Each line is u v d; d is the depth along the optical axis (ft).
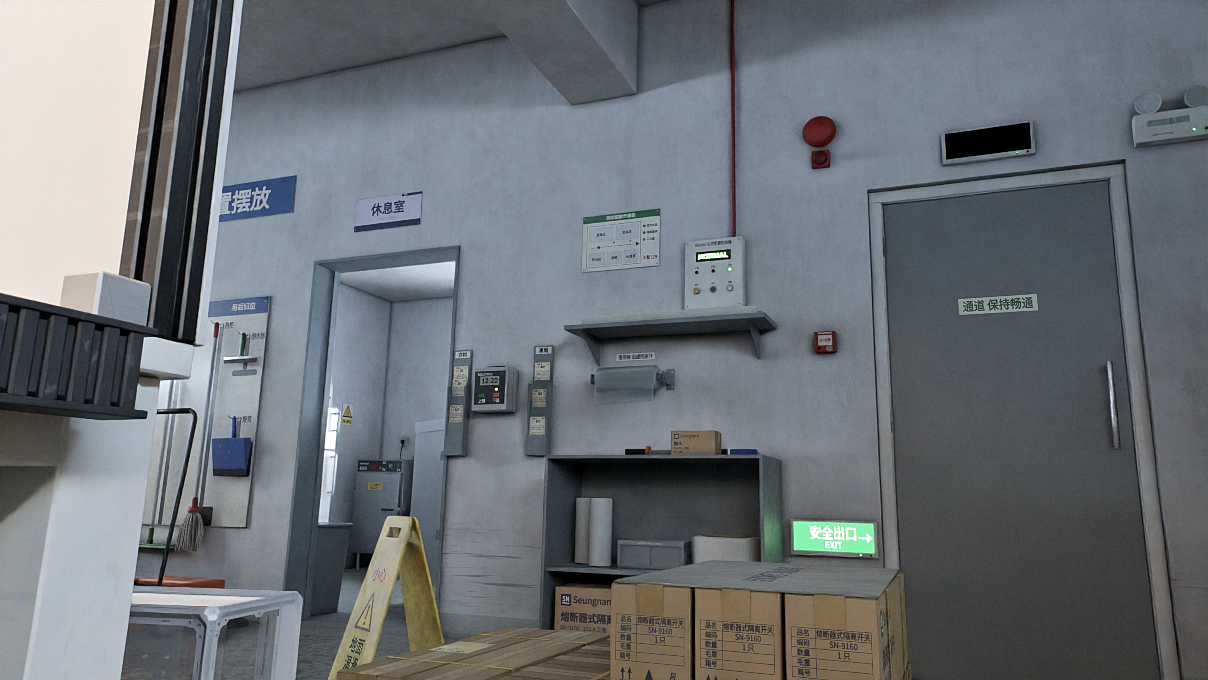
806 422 12.290
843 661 4.397
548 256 14.485
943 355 11.926
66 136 1.792
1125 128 11.435
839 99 13.032
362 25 15.536
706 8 14.225
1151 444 10.749
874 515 11.700
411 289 28.469
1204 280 10.759
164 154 1.523
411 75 16.434
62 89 1.827
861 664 4.364
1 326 1.132
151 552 16.637
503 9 12.044
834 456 12.051
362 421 28.448
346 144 16.739
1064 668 10.695
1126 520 10.740
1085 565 10.814
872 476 11.806
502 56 15.677
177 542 16.030
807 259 12.744
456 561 14.044
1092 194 11.600
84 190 1.738
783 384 12.523
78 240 1.715
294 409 15.968
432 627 9.457
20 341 1.154
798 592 4.551
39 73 1.867
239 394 16.501
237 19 1.677
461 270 15.120
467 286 15.005
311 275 16.440
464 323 14.881
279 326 16.503
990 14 12.406
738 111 13.642
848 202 12.672
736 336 12.938
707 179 13.622
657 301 13.550
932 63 12.591
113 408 1.271
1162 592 10.420
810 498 12.067
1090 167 11.626
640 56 14.541
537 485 13.742
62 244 1.731
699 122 13.871
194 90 1.569
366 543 26.732
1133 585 10.586
